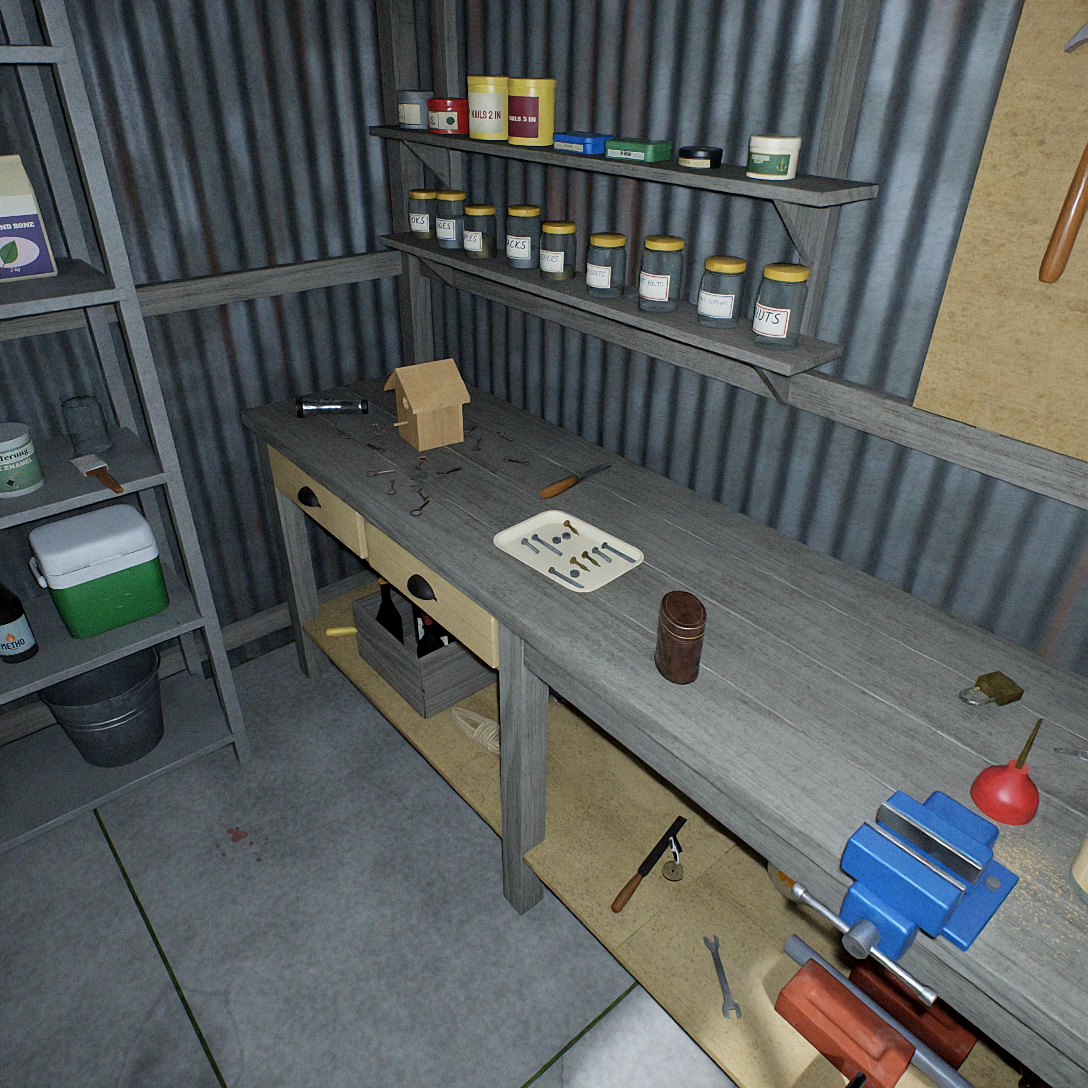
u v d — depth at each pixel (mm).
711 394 1708
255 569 2484
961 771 1092
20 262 1572
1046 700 1216
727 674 1253
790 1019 1451
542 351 2104
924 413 1327
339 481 1784
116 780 2040
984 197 1132
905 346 1356
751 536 1613
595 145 1538
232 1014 1667
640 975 1532
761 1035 1443
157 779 2194
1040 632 1344
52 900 1880
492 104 1704
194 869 1958
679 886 1698
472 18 1879
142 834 2041
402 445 1951
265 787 2177
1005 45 1116
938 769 1094
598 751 2020
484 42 1886
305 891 1912
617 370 1912
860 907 846
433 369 1891
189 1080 1560
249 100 1933
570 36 1687
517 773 1630
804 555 1555
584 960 1780
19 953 1770
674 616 1197
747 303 1563
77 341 1903
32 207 1548
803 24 1307
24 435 1631
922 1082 1382
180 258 1970
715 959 1557
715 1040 1434
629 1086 1565
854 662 1284
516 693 1517
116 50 1720
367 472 1816
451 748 2020
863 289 1375
